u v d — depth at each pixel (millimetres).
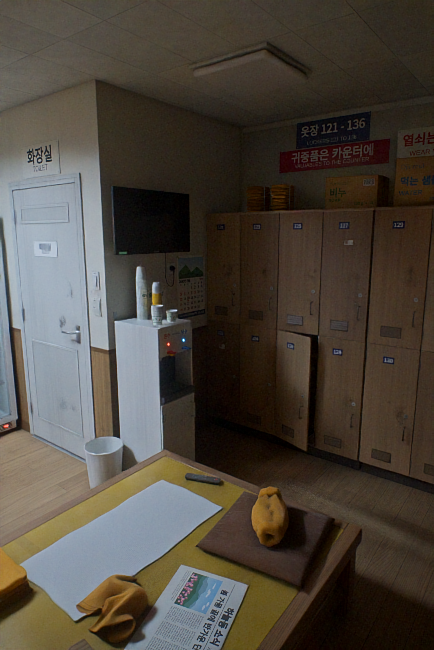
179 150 3268
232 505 2036
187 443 3004
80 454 3351
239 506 1998
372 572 2212
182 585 1594
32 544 1813
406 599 2044
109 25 1951
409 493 2892
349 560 1884
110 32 2019
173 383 3017
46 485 2994
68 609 1491
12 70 2477
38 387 3575
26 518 2642
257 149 3785
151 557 1736
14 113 3202
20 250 3420
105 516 1991
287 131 3592
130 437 2991
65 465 3256
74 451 3396
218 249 3561
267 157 3739
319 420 3243
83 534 1872
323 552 1766
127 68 2461
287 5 1783
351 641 1832
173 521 1958
